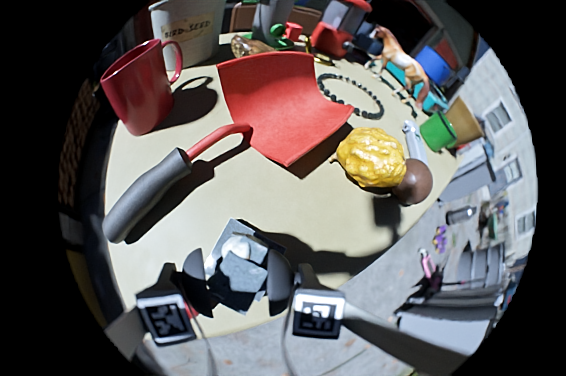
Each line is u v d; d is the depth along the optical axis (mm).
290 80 164
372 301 826
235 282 64
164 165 93
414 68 222
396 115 280
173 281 50
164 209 110
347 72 289
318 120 168
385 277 911
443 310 519
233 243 73
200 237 113
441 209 1405
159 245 98
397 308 844
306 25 459
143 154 115
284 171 156
